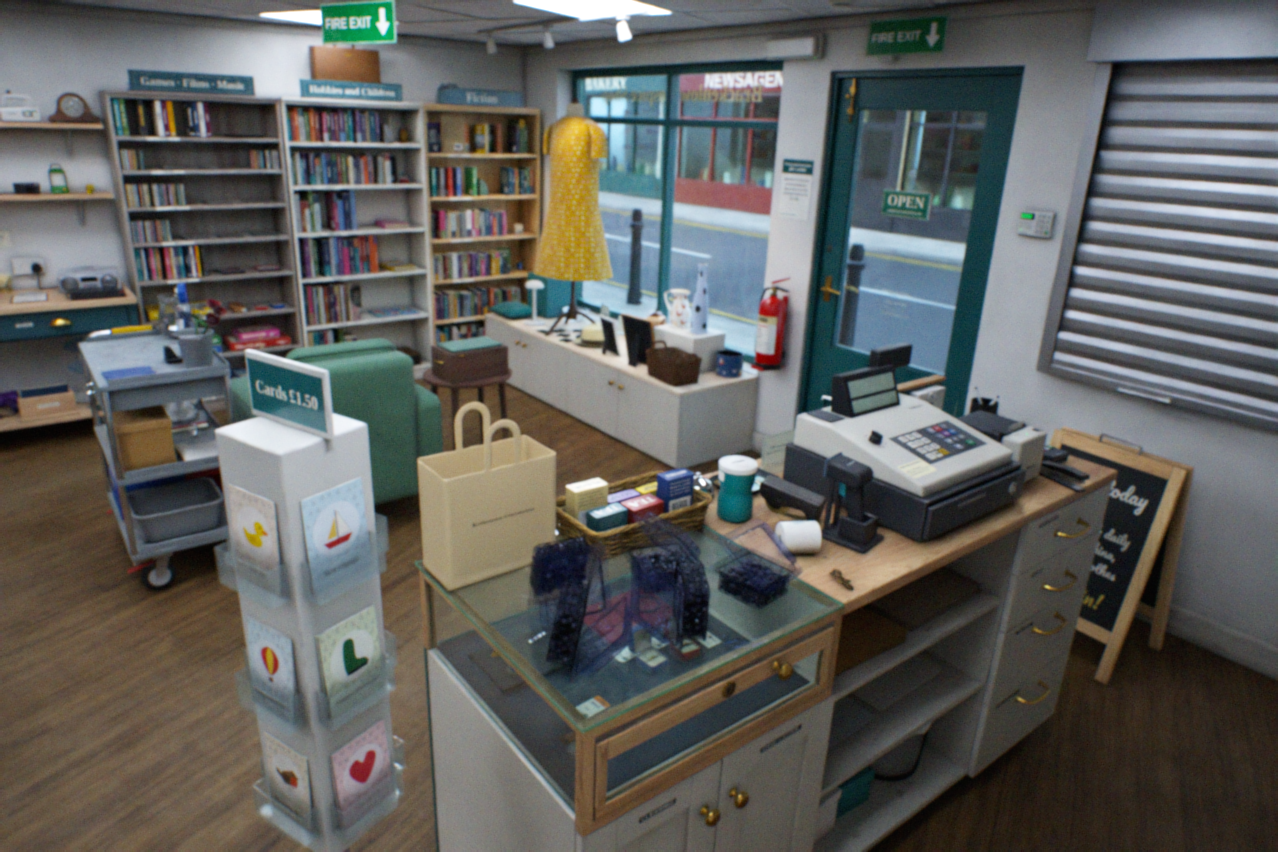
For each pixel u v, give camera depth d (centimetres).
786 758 165.2
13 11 426.4
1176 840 222.3
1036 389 345.6
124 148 470.8
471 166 603.5
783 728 159.7
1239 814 231.7
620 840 138.0
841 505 199.6
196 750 241.4
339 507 119.6
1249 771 248.1
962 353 375.3
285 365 115.4
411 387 362.3
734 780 154.3
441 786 182.5
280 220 522.4
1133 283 303.1
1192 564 309.1
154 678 271.4
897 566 174.1
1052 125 321.2
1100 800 235.5
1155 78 288.9
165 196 467.8
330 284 541.9
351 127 520.9
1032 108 326.1
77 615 303.3
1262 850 219.7
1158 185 292.4
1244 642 298.2
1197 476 302.5
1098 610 289.5
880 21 358.6
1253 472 288.0
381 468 364.3
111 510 359.3
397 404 360.0
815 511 188.8
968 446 201.9
